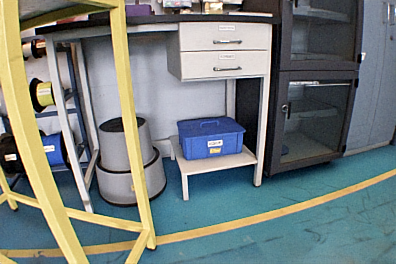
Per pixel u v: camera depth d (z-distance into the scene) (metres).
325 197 1.133
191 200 1.179
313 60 1.051
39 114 1.258
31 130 0.311
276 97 1.079
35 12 0.527
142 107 1.475
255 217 1.038
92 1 0.430
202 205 1.139
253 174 1.393
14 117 0.289
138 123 1.157
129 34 1.236
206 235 0.948
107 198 1.141
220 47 0.904
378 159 1.456
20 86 0.284
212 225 1.004
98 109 1.404
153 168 1.162
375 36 1.211
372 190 1.136
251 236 0.929
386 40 1.247
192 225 1.008
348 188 1.183
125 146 1.074
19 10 0.453
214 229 0.980
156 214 1.081
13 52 0.262
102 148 1.104
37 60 1.193
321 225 0.948
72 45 1.225
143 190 0.750
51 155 1.156
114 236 0.940
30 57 1.173
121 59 0.587
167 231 0.975
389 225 0.866
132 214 1.080
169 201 1.175
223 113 1.642
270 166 1.215
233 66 0.947
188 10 0.902
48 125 1.348
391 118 1.530
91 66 1.300
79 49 1.188
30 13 0.522
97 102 1.386
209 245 0.895
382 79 1.353
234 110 1.656
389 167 1.339
